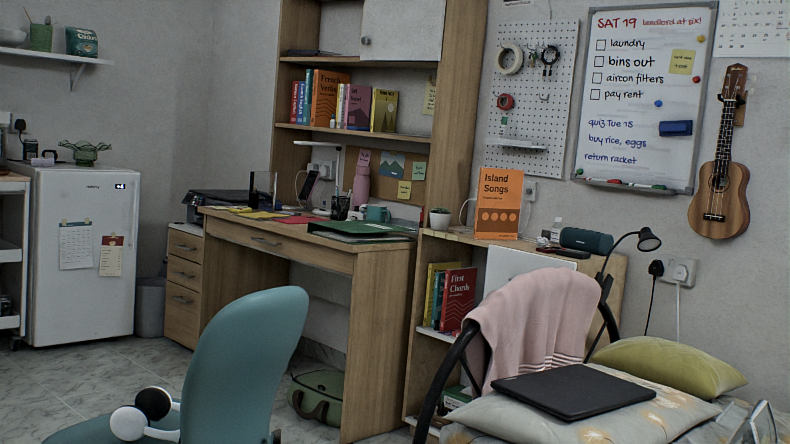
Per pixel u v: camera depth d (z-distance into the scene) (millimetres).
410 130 3325
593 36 2702
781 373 2298
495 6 3010
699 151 2456
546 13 2847
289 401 3133
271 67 4045
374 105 3273
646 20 2563
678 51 2487
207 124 4495
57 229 3494
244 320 1443
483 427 1745
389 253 2850
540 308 2107
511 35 2933
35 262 3472
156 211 4355
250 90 4183
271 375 1602
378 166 3466
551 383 1884
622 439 1654
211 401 1485
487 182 2702
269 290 1489
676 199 2513
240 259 3606
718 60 2408
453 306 2896
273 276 3753
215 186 4450
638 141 2592
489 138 2894
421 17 2932
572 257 2477
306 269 3719
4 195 3731
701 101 2435
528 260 2518
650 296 2585
